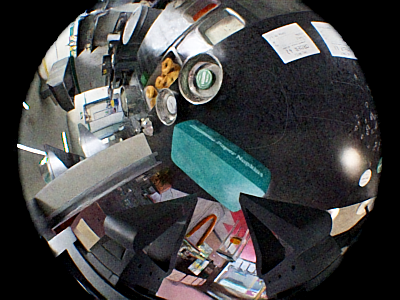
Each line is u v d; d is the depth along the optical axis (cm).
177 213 5.3
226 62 12.7
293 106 9.7
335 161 6.5
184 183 40.2
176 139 20.2
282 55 6.9
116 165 37.4
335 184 6.6
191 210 7.6
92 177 28.0
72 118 178.9
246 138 17.0
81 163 24.8
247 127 16.1
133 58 130.8
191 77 17.8
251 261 287.7
